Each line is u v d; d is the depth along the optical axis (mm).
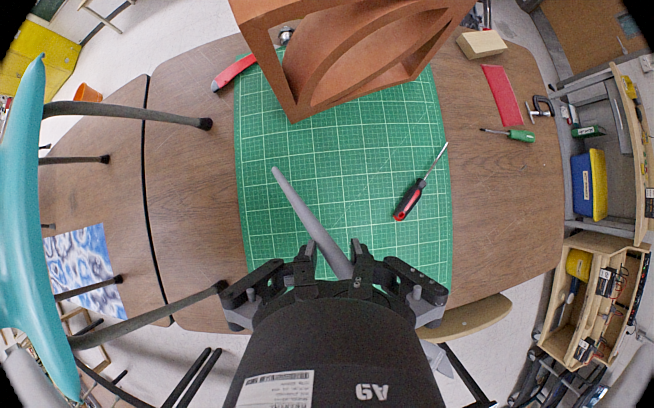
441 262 447
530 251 451
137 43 1051
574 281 1027
